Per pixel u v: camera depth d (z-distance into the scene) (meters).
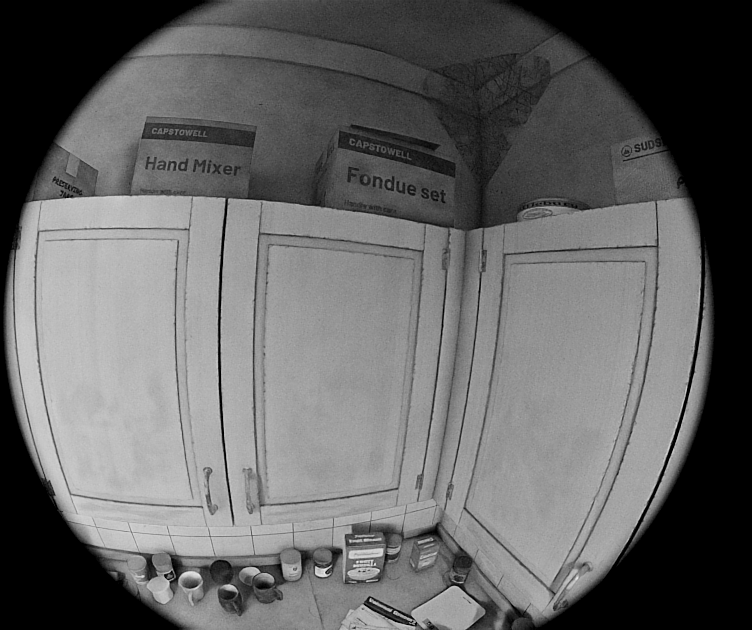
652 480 0.229
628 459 0.269
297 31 0.650
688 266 0.211
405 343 0.609
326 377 0.564
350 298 0.560
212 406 0.498
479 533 0.514
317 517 0.594
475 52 0.680
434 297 0.616
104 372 0.426
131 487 0.456
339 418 0.583
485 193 0.988
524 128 0.776
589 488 0.316
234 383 0.507
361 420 0.599
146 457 0.465
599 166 0.555
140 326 0.443
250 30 0.617
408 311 0.602
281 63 0.725
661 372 0.244
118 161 0.621
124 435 0.447
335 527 0.975
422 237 0.591
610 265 0.319
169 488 0.484
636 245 0.278
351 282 0.557
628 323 0.294
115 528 0.706
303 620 0.671
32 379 0.368
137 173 0.452
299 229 0.512
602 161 0.543
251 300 0.501
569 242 0.381
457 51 0.693
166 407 0.472
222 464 0.514
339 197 0.572
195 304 0.470
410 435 0.641
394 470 0.648
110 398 0.434
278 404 0.540
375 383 0.598
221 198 0.461
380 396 0.606
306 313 0.537
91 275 0.401
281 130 0.763
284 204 0.498
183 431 0.490
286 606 0.719
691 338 0.209
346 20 0.607
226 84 0.686
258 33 0.633
